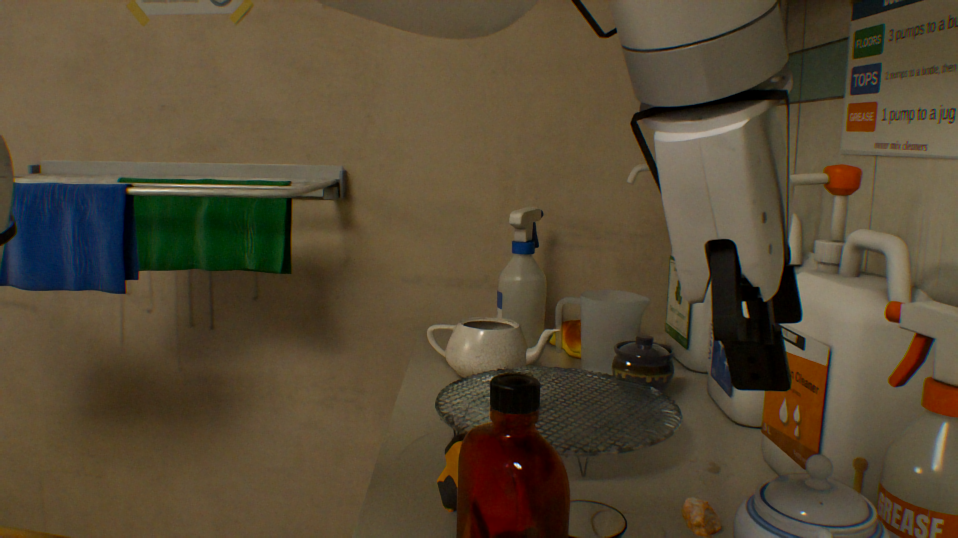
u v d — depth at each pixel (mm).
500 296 1323
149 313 1474
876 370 702
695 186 351
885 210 900
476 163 1428
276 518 1538
